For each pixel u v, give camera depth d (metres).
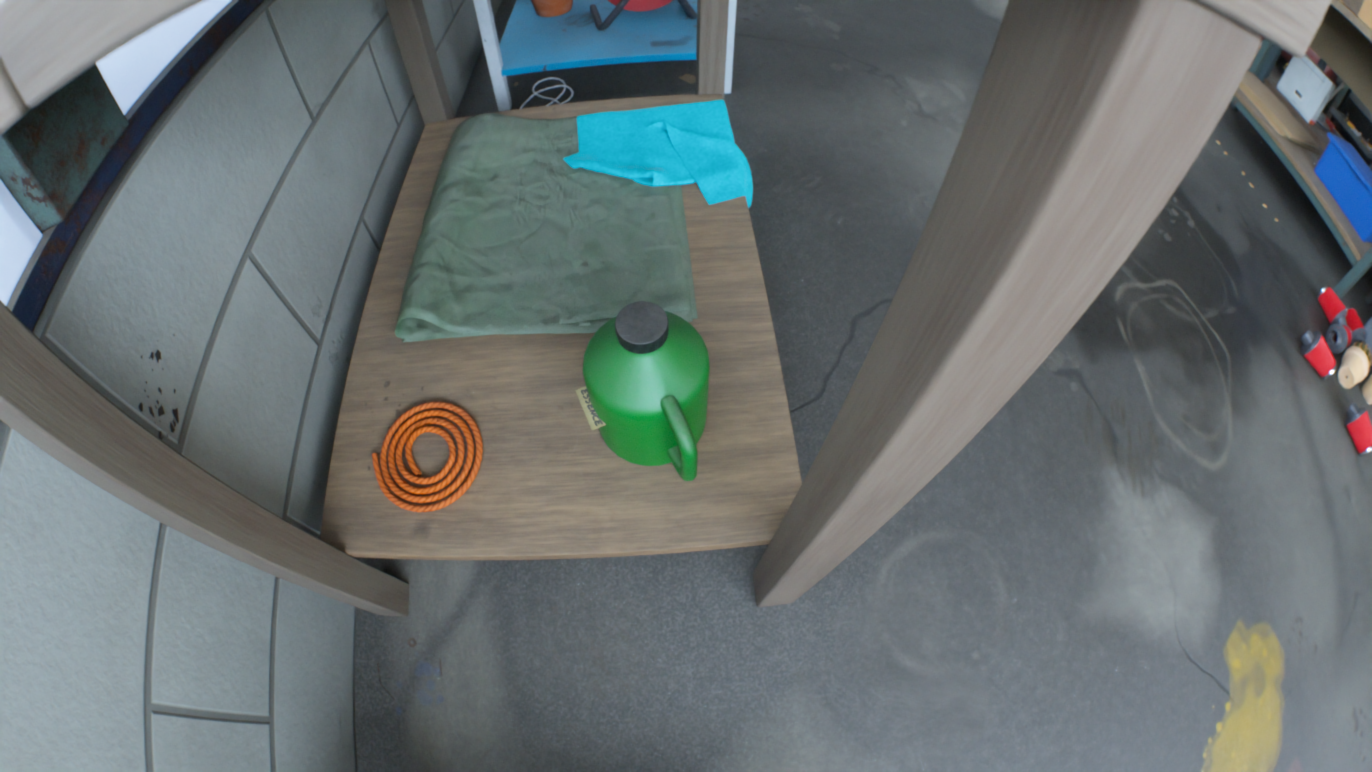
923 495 0.808
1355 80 0.933
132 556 0.308
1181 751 0.542
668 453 0.605
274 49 0.529
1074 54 0.103
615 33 1.274
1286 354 0.954
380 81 0.857
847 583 0.743
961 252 0.178
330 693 0.574
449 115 1.007
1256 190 1.334
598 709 0.652
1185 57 0.084
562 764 0.609
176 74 0.376
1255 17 0.066
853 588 0.739
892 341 0.247
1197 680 0.603
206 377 0.451
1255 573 0.685
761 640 0.704
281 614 0.519
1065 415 0.875
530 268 0.782
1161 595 0.694
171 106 0.373
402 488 0.619
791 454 0.651
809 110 1.294
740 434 0.664
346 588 0.554
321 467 0.673
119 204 0.314
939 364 0.202
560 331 0.731
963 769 0.592
